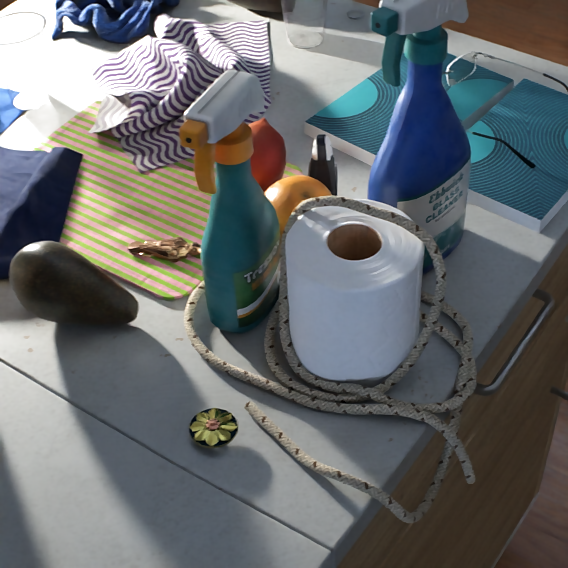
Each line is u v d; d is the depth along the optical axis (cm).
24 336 88.5
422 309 88.5
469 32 287.1
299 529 73.5
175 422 81.0
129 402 82.7
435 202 85.8
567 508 174.3
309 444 78.9
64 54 121.7
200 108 72.5
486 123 104.8
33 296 85.2
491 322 87.0
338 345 79.0
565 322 128.2
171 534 73.6
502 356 105.8
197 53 110.9
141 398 82.9
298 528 73.5
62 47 123.0
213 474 77.3
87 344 87.5
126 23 122.5
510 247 93.5
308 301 77.4
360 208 79.0
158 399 82.8
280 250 83.3
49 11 129.9
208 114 71.8
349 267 76.4
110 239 96.4
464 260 92.6
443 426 79.6
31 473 77.9
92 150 106.6
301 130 107.8
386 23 72.3
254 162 95.2
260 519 74.2
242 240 81.2
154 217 98.3
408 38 77.7
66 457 78.9
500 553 156.9
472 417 104.9
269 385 82.3
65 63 120.2
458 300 89.1
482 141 102.6
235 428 79.0
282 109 110.8
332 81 114.2
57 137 108.7
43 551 72.8
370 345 78.9
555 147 101.5
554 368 133.6
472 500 121.6
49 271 84.7
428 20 75.1
